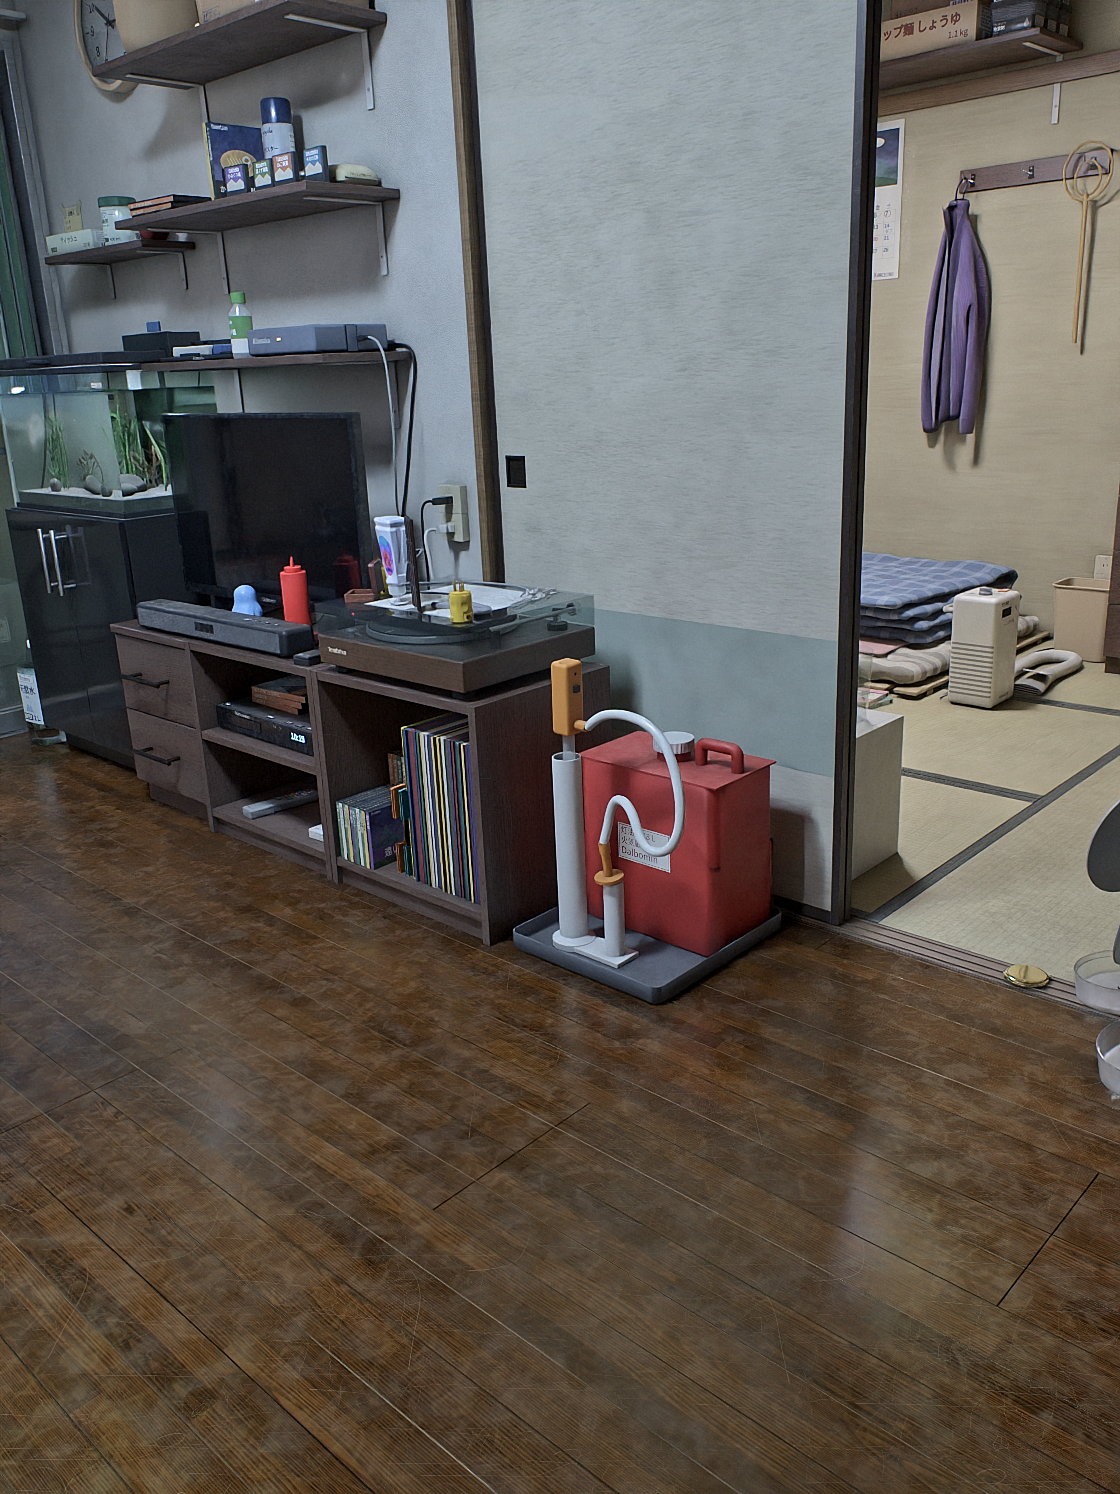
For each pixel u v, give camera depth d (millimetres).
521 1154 1646
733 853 2112
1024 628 4225
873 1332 1325
